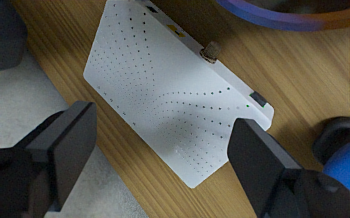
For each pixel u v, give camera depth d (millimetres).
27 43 285
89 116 78
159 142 181
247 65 149
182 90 152
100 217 254
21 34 85
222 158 154
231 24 146
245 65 150
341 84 125
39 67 307
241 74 153
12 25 82
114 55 175
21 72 285
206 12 152
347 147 104
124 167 265
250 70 149
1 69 95
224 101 138
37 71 301
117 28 164
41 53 275
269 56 140
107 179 285
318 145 136
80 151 72
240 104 134
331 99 130
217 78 136
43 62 280
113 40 170
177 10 162
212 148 156
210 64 141
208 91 142
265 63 143
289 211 56
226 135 146
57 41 250
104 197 270
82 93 259
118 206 275
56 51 258
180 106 158
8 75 272
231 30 147
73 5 217
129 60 168
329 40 122
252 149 76
